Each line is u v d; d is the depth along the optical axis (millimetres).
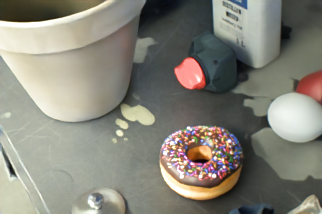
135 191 704
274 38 792
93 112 806
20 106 890
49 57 706
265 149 698
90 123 821
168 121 783
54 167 772
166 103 812
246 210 612
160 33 947
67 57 704
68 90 759
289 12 903
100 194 681
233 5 787
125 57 758
